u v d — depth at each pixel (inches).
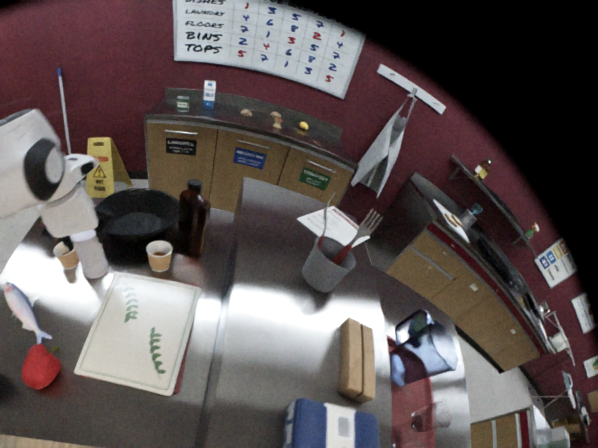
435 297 52.18
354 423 13.68
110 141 48.72
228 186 52.39
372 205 49.70
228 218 25.10
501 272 23.36
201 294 23.41
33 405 22.51
